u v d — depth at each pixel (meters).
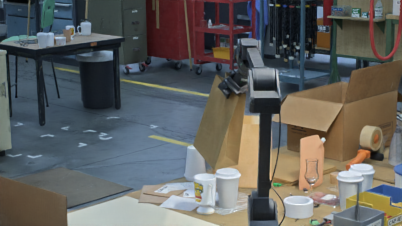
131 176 6.651
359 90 3.729
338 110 3.678
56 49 8.212
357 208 2.961
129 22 10.676
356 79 3.676
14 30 12.193
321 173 3.421
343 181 3.091
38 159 7.151
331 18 9.260
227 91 3.055
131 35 10.728
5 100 7.137
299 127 3.871
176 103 9.157
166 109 8.885
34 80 10.524
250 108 2.499
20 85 10.230
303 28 9.342
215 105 3.171
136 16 10.742
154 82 10.302
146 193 3.332
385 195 3.061
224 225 3.008
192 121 8.362
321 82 10.156
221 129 3.149
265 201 2.621
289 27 9.764
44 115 8.273
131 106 9.046
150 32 11.294
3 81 7.098
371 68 3.729
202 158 3.494
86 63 8.834
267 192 2.618
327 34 11.153
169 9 10.980
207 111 3.219
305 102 3.804
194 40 10.640
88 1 10.987
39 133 7.993
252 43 2.897
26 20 11.958
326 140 3.780
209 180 3.079
